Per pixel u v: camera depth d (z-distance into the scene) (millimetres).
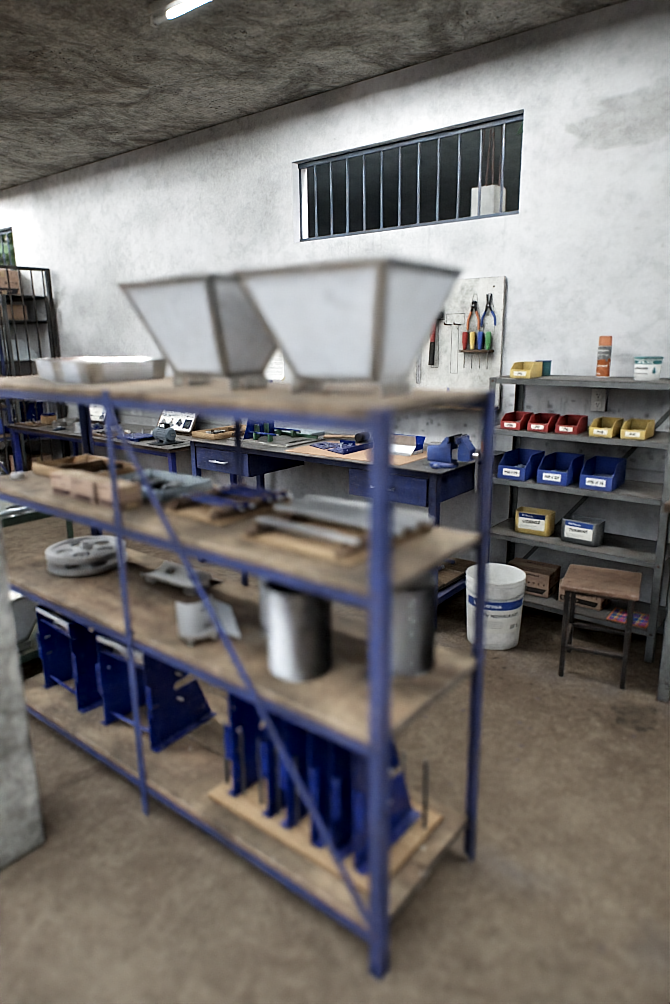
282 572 1559
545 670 3096
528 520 3488
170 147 5019
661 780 2328
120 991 1602
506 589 3205
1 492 2414
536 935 1736
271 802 1942
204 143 4792
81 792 2307
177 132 4840
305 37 3326
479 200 3677
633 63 3032
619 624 3212
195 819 2012
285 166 4379
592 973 1631
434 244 3823
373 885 1567
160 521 1924
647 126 3046
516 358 3651
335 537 1609
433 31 3279
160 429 4847
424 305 1515
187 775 2171
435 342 3909
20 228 6560
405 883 1733
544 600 3499
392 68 3728
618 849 2021
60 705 2596
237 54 3515
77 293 6165
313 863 1803
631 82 3051
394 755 1834
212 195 4844
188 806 2030
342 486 4614
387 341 1458
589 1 3002
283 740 1945
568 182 3306
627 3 3001
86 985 1618
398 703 1621
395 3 2996
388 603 1398
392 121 3836
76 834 2111
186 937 1744
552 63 3244
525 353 3614
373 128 3921
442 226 3771
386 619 1401
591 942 1714
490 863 1974
